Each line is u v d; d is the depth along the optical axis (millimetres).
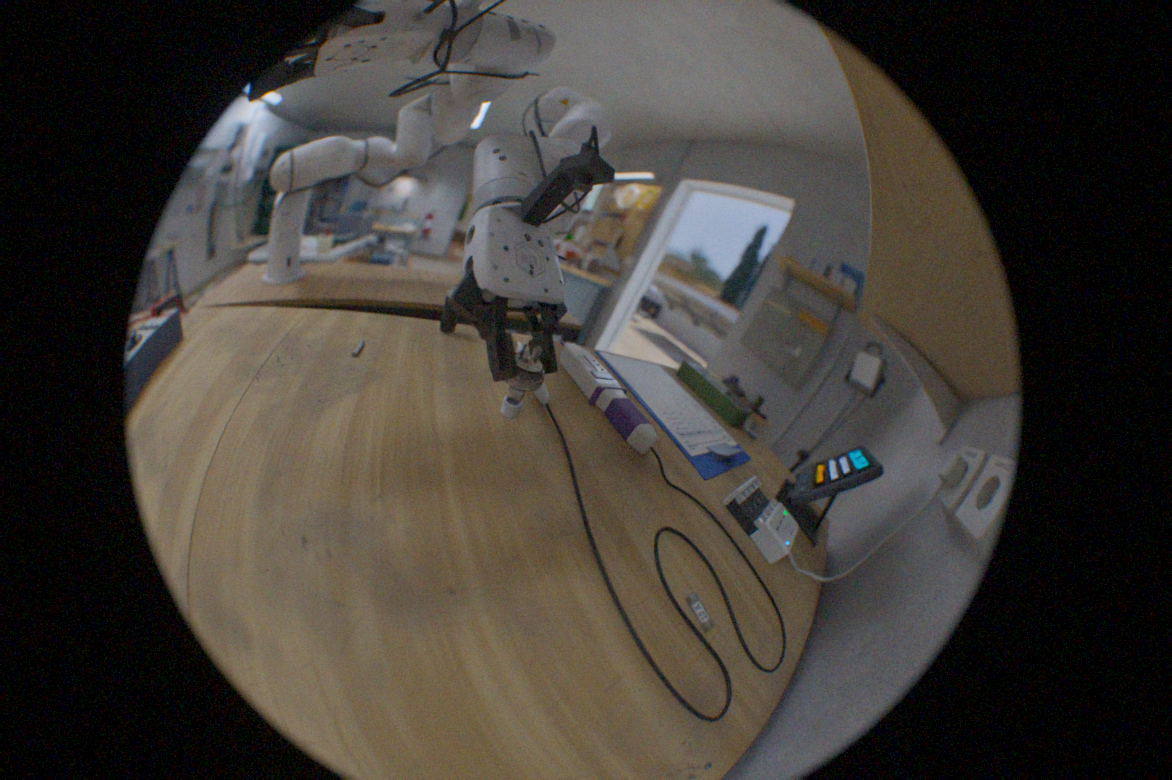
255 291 230
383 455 164
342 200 1539
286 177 141
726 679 90
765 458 492
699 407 541
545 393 309
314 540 87
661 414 422
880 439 484
